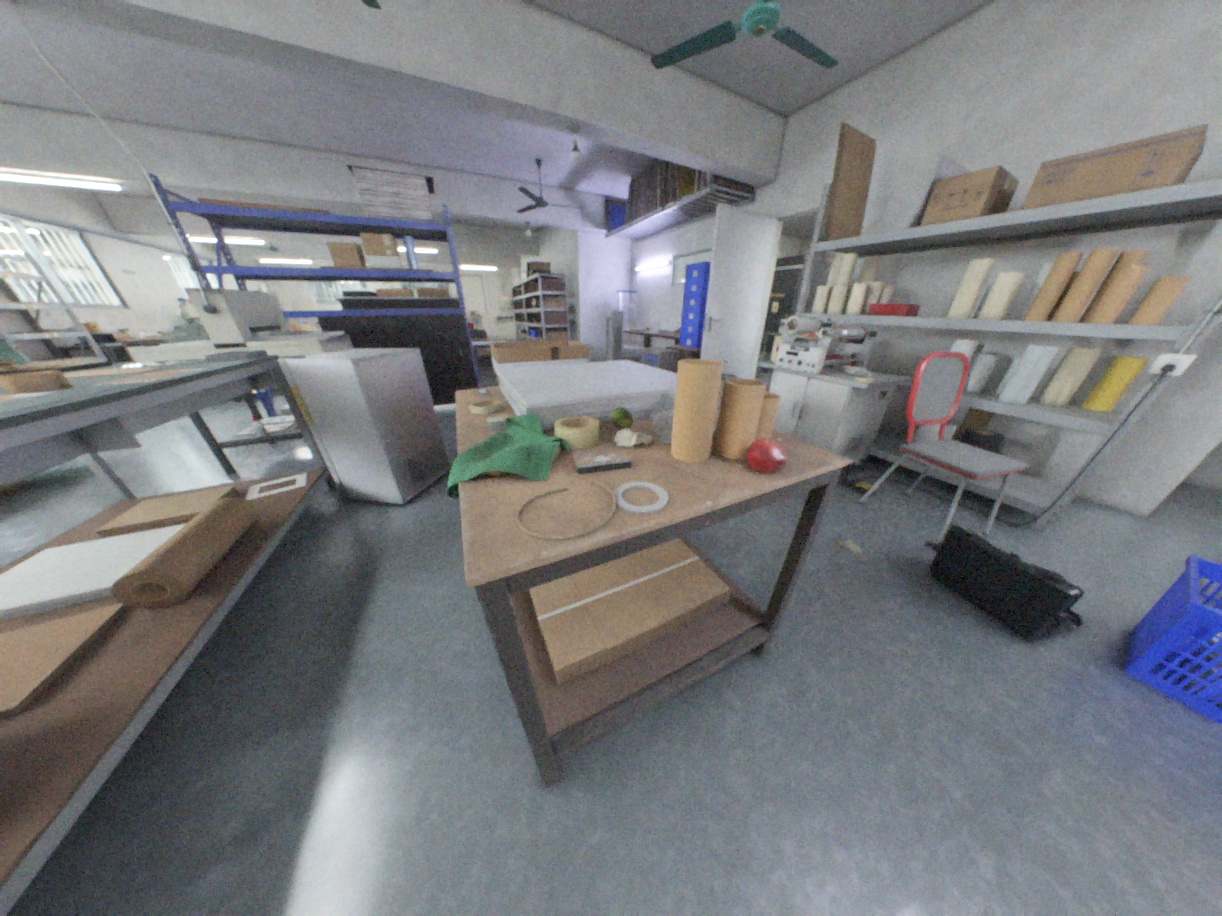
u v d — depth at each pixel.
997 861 0.607
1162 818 0.654
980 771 0.743
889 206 2.609
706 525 0.537
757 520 1.743
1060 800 0.688
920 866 0.606
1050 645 1.048
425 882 0.583
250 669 0.939
